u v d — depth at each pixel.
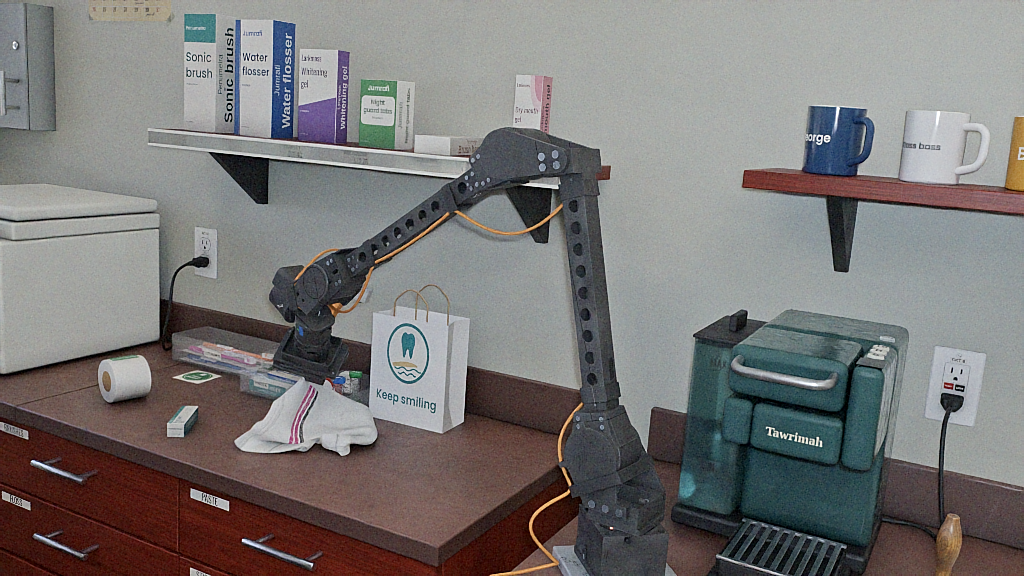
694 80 1.485
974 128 1.177
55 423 1.581
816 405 1.073
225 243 2.042
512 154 1.127
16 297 1.775
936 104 1.319
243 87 1.758
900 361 1.207
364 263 1.335
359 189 1.842
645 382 1.594
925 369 1.372
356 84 1.812
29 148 2.334
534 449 1.591
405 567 1.264
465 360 1.685
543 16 1.599
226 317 2.044
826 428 1.069
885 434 1.165
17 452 1.673
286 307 1.427
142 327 2.051
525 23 1.617
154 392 1.756
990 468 1.346
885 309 1.388
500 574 1.140
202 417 1.637
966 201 1.137
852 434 1.056
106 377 1.674
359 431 1.551
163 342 2.017
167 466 1.453
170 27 2.039
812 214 1.422
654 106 1.523
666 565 1.168
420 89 1.741
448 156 1.487
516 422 1.711
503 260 1.701
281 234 1.958
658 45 1.506
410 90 1.621
